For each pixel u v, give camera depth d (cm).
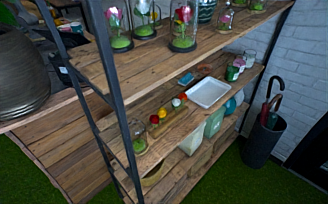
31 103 76.2
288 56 118.0
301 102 124.8
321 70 110.7
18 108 73.7
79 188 126.3
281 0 109.1
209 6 77.3
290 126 137.6
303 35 108.8
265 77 134.5
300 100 124.7
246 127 168.9
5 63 65.2
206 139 125.2
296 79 120.6
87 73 54.3
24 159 170.9
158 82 51.0
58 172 107.0
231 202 138.6
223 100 100.9
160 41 70.9
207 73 121.2
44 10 56.0
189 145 109.5
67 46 102.0
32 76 72.9
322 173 139.8
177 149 119.0
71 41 92.1
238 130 175.8
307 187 147.2
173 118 86.5
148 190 100.1
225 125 133.7
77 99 94.1
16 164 167.5
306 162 143.1
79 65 58.0
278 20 113.6
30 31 141.2
